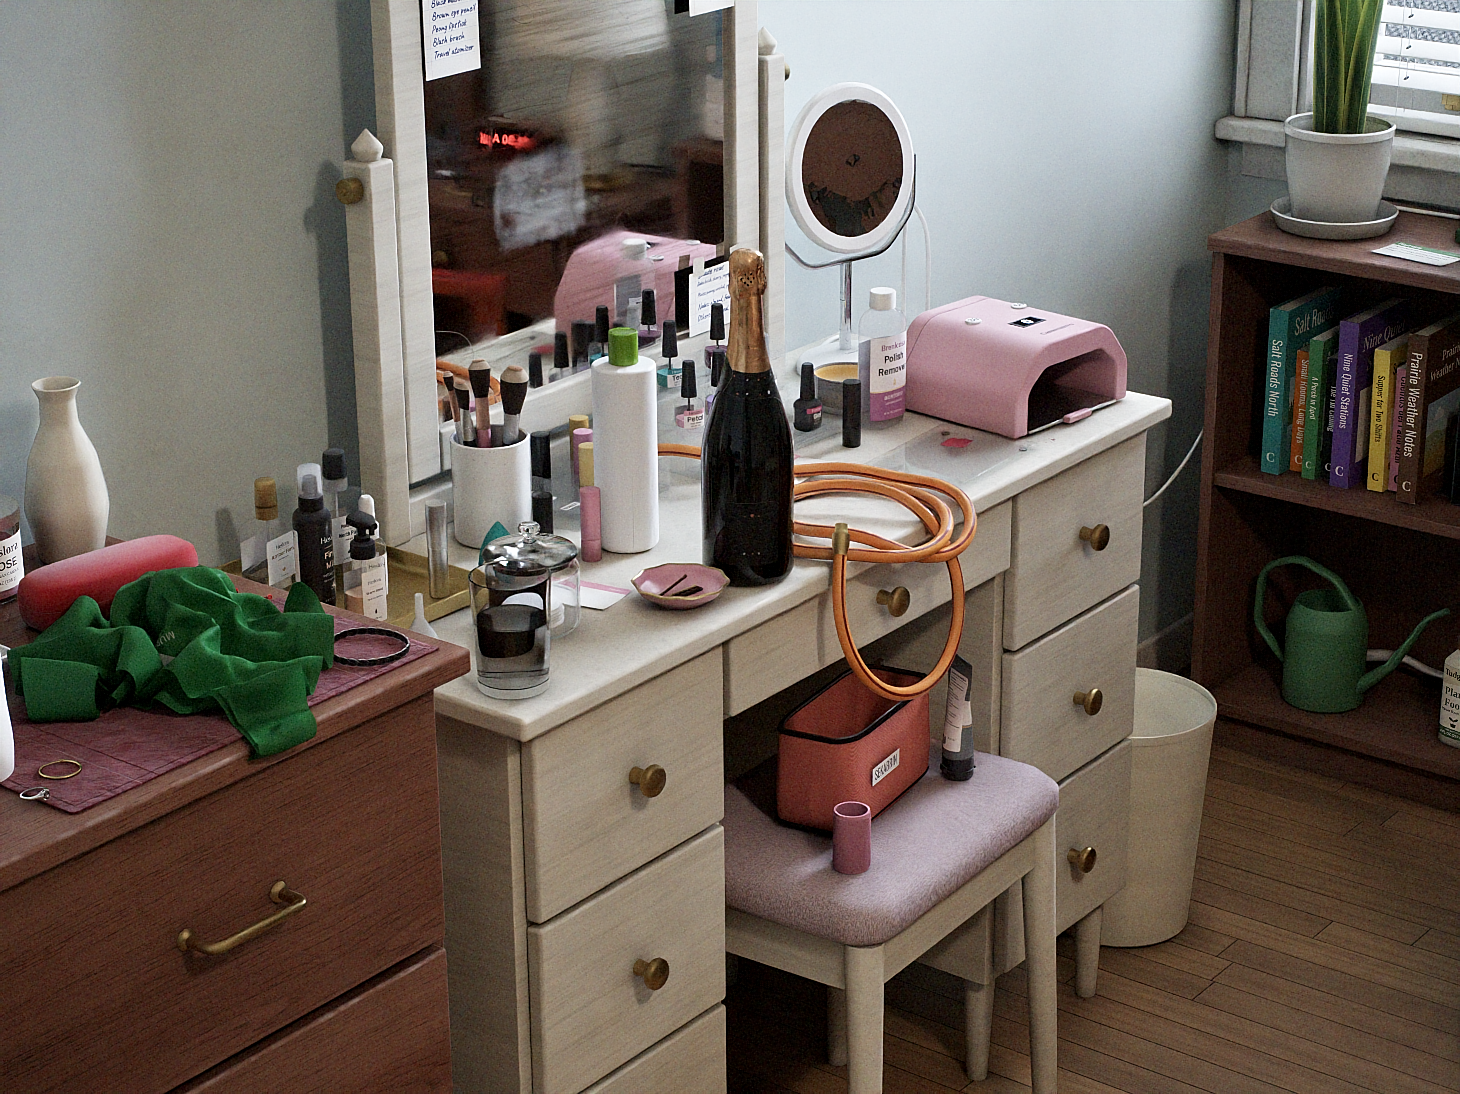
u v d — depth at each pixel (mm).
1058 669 3249
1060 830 3334
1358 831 3977
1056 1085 3256
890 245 3416
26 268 2562
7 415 2580
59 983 2116
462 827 2597
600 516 2826
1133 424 3234
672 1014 2788
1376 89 4213
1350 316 3974
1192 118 4174
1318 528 4349
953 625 2909
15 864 2038
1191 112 4168
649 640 2651
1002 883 3083
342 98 2824
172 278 2700
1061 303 3993
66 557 2547
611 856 2655
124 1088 2192
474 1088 2692
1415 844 3939
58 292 2596
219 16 2677
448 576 2741
